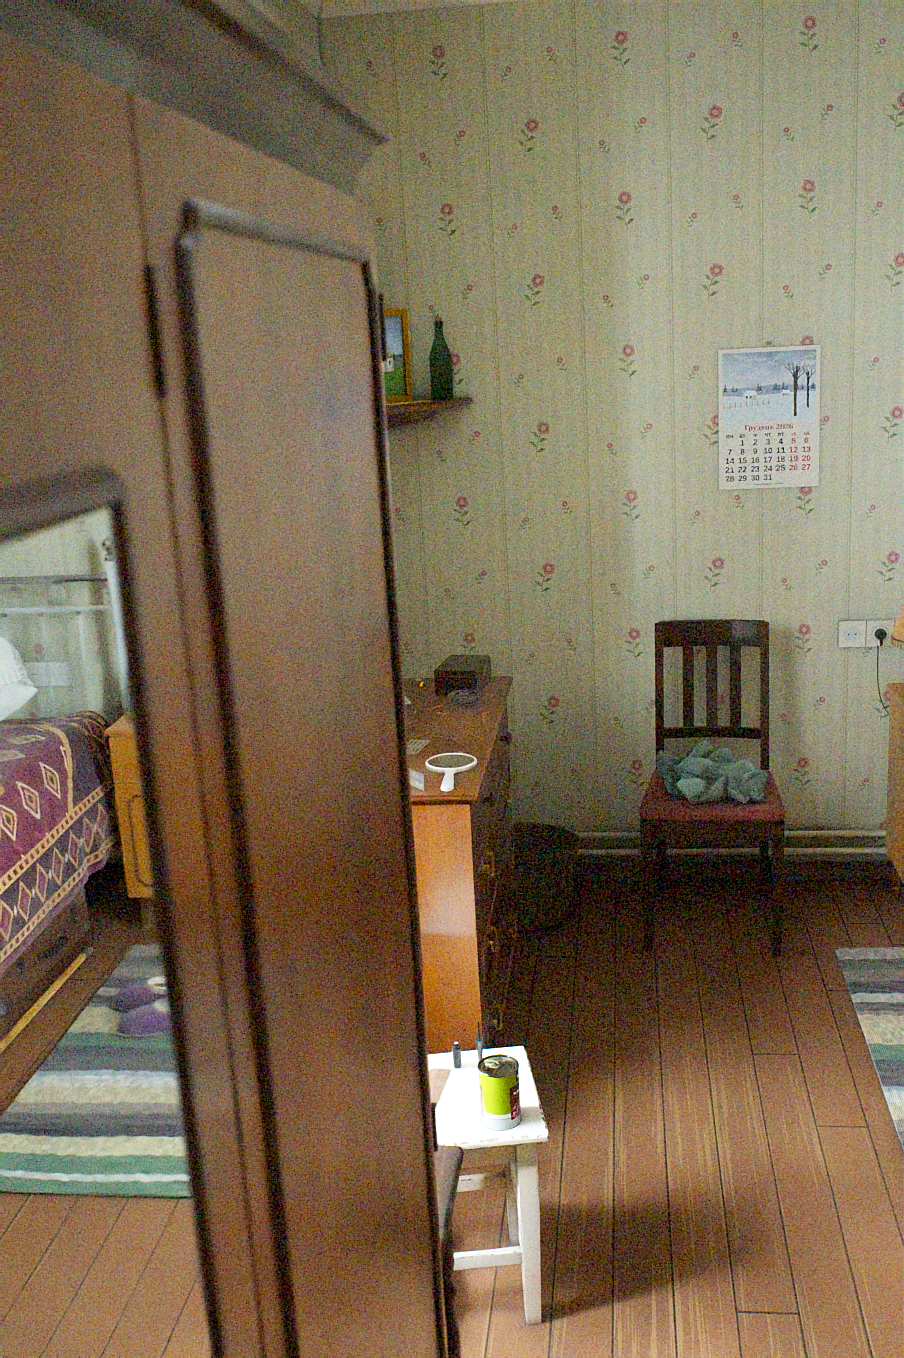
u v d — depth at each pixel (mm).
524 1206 2397
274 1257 662
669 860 4410
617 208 3911
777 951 3838
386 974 982
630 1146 2989
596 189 3904
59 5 464
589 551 4180
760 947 3898
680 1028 3477
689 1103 3141
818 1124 3030
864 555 4082
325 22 3875
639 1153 2962
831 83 3757
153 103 525
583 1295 2534
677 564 4157
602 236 3936
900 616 3927
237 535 627
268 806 671
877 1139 2961
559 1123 3091
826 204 3840
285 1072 691
